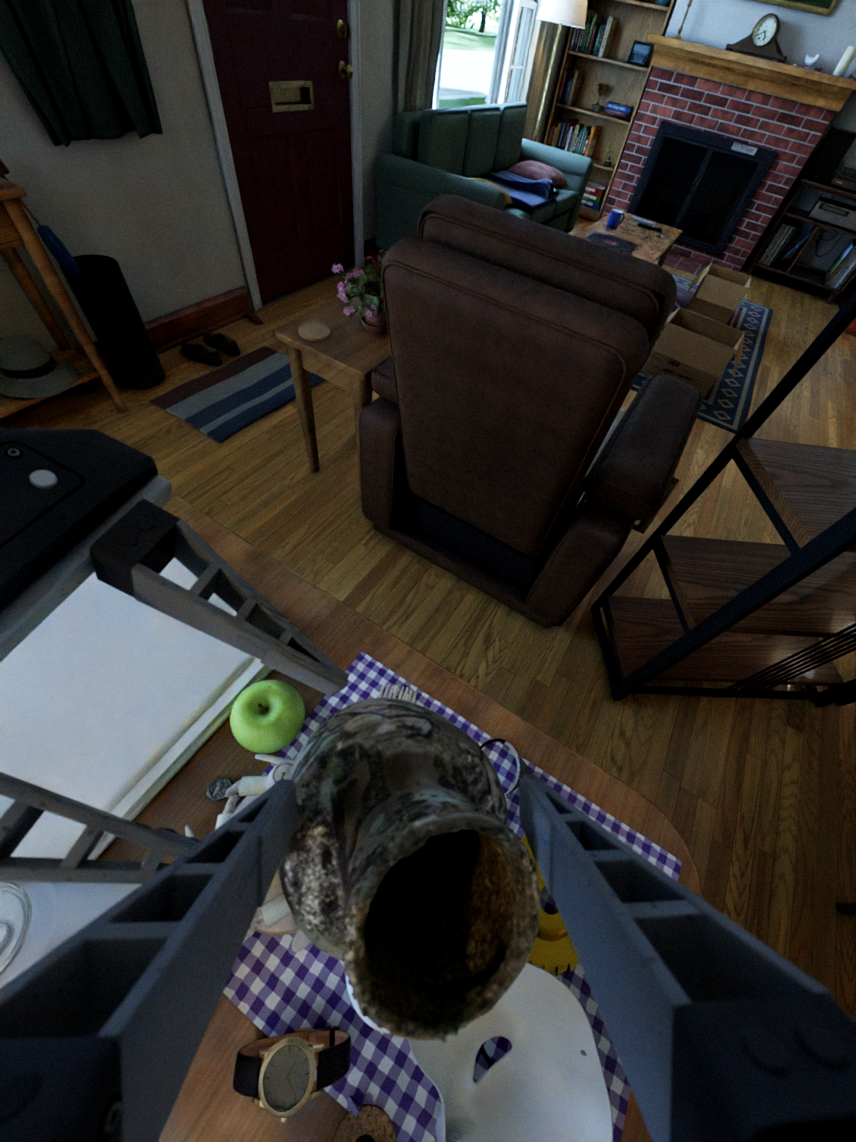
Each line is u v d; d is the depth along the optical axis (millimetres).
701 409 2468
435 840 176
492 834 102
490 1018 342
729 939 63
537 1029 333
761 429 2434
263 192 2210
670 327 2389
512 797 465
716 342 2320
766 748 1319
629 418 1189
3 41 1226
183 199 1908
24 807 88
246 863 85
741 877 1104
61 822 383
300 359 1369
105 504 122
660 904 69
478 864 128
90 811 93
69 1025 59
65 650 473
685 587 1060
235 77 1839
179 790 431
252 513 1610
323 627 557
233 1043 335
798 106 3208
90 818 93
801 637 1428
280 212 2347
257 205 2214
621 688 1297
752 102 3316
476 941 111
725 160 3589
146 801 412
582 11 3021
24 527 105
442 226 726
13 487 108
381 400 1226
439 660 1357
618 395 677
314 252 2673
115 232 1757
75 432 124
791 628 1026
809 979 55
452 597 1502
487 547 1405
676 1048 51
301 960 368
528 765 487
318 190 2478
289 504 1659
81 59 1376
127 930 63
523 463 922
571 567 1146
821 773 1293
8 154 1398
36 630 482
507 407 806
